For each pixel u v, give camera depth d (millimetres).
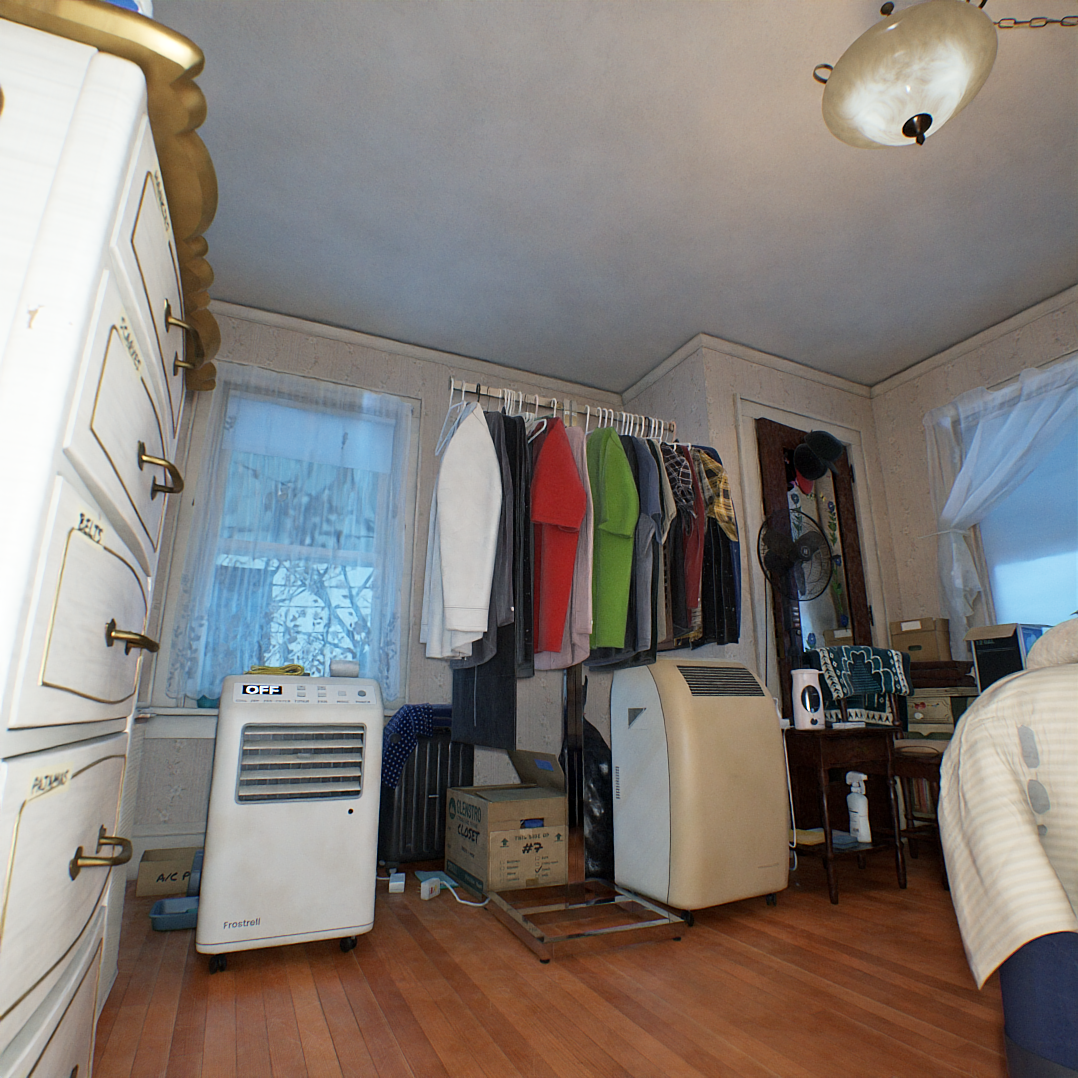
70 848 488
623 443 2110
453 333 3152
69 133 423
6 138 406
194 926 1747
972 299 2845
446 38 1722
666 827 1890
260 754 1634
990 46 1427
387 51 1756
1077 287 2692
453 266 2664
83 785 513
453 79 1843
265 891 1518
